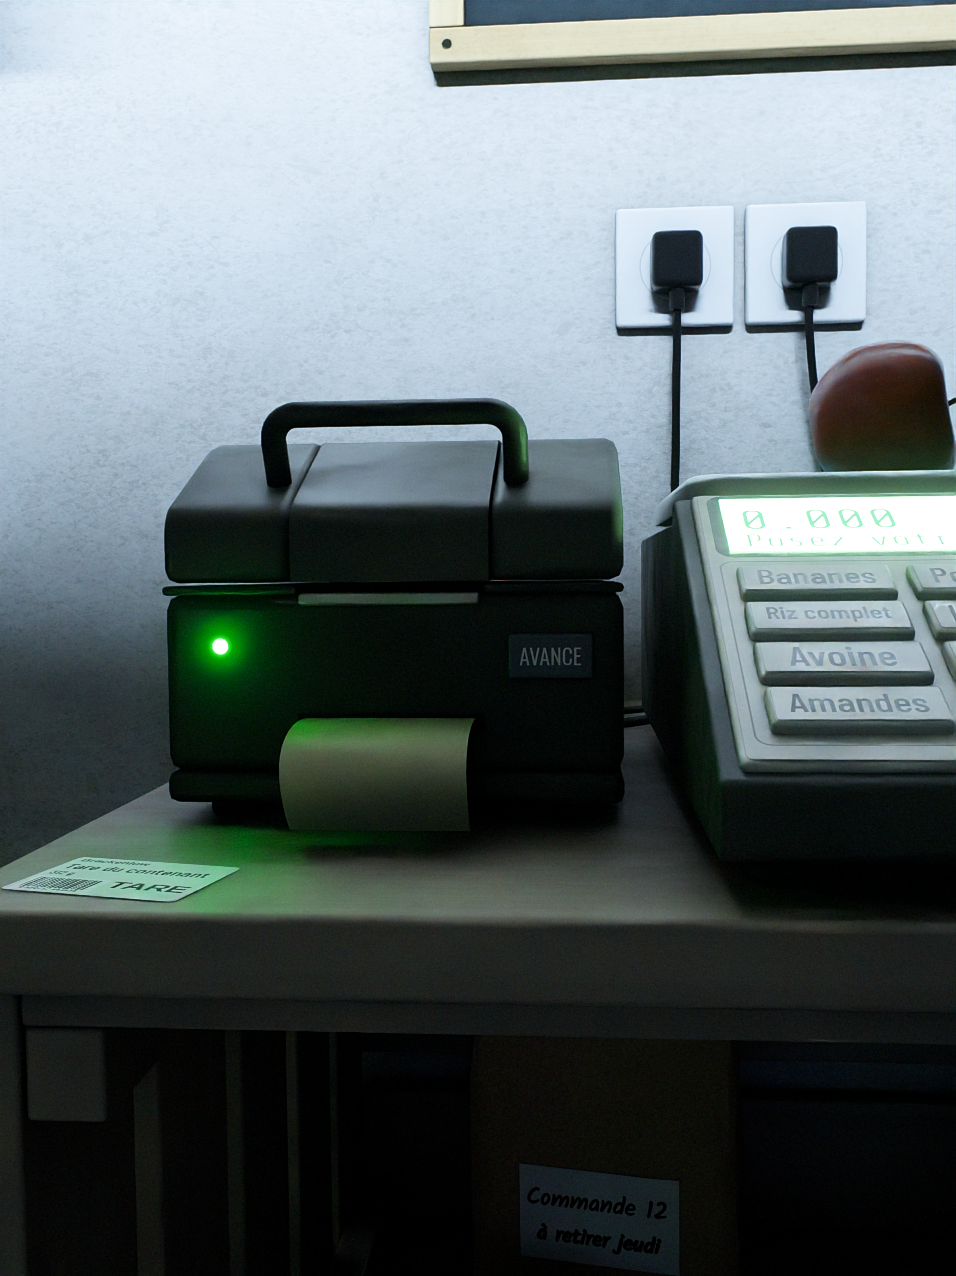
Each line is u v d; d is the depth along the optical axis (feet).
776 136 2.754
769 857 1.040
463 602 1.377
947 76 2.718
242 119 2.848
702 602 1.285
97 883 1.150
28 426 2.927
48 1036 1.110
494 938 1.026
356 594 1.387
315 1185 2.355
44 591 2.944
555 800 1.388
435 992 1.032
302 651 1.400
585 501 1.380
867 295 2.756
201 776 1.420
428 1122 2.828
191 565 1.405
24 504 2.937
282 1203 2.092
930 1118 2.736
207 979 1.048
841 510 1.418
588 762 1.383
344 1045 2.656
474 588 1.584
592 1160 2.169
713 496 1.468
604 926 1.019
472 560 1.379
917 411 1.889
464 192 2.816
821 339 2.769
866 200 2.746
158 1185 1.488
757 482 1.542
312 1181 2.329
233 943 1.044
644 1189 2.145
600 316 2.806
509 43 2.733
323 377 2.864
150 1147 1.485
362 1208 2.695
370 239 2.839
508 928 1.025
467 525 1.378
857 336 2.762
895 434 1.899
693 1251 2.145
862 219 2.718
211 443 2.893
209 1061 1.682
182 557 1.406
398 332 2.844
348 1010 1.080
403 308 2.841
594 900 1.079
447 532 1.380
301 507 1.403
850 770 1.040
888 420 1.900
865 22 2.670
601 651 1.373
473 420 1.396
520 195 2.806
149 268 2.883
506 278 2.818
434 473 1.472
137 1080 1.190
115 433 2.910
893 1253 2.660
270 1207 2.010
